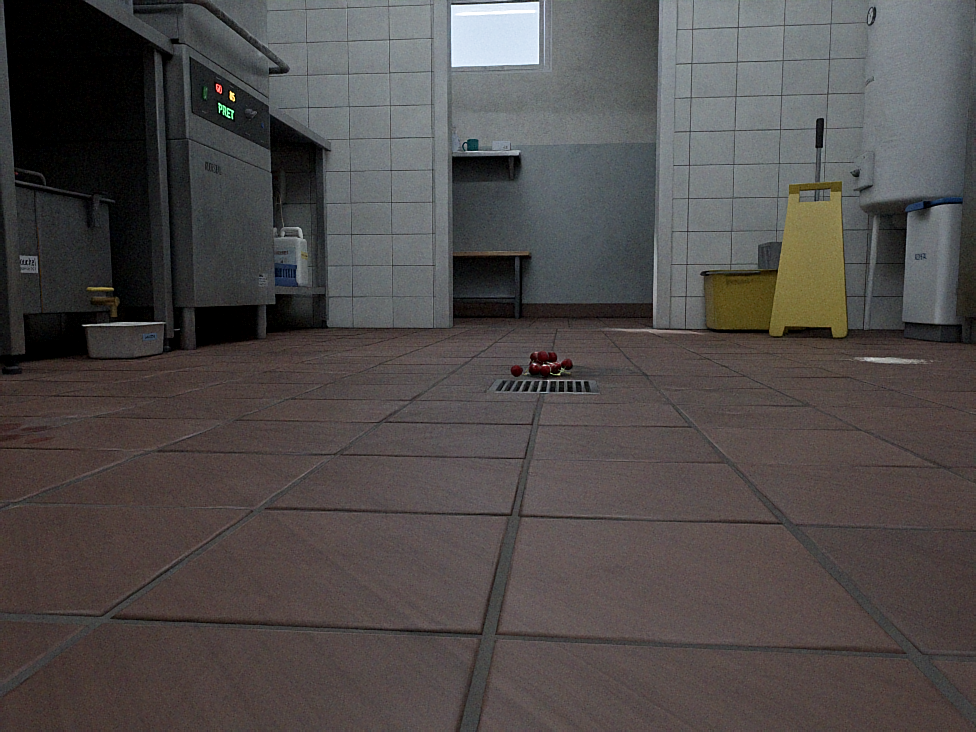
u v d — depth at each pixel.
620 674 0.344
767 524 0.571
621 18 5.152
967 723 0.305
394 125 3.667
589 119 5.236
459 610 0.411
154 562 0.486
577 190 5.290
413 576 0.461
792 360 1.955
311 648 0.369
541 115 5.266
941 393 1.305
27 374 1.623
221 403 1.189
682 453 0.816
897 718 0.308
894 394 1.291
